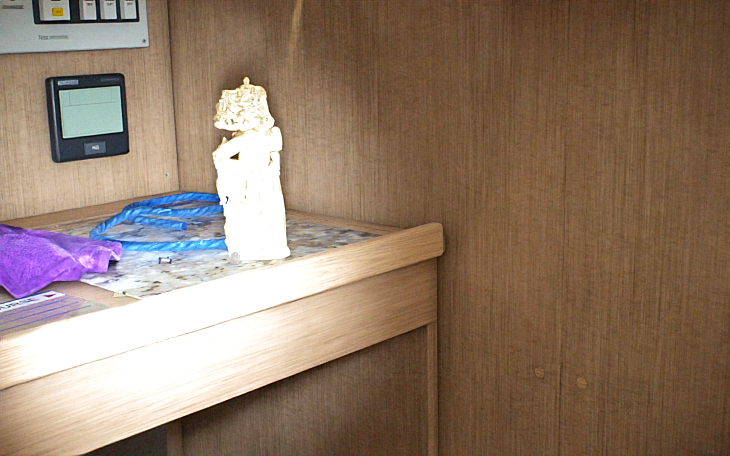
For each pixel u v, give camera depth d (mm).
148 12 1329
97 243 985
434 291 1103
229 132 1311
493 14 995
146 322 785
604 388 983
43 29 1210
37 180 1242
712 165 867
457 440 1129
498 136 1017
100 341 756
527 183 1003
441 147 1071
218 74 1305
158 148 1370
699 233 886
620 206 936
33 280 885
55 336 726
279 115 1238
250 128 965
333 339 990
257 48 1245
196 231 1122
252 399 1344
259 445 1351
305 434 1280
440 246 1056
